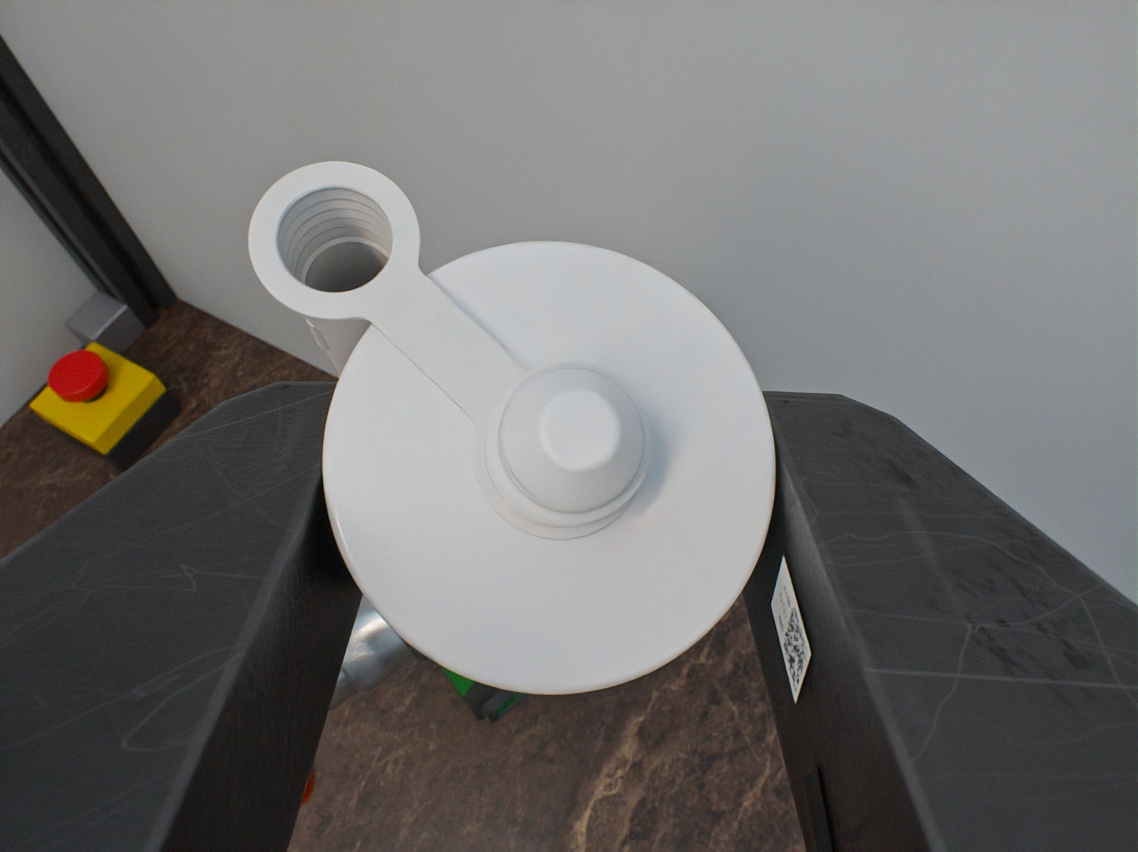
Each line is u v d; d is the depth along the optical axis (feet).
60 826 0.174
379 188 0.294
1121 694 0.209
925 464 0.292
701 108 0.965
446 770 1.787
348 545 0.274
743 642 1.901
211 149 1.647
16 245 2.087
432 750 1.808
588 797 1.750
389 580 0.273
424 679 1.885
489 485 0.277
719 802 1.736
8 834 0.173
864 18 0.788
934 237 0.941
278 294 0.283
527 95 1.091
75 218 2.051
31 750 0.190
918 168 0.883
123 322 2.329
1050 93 0.755
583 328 0.296
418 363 0.283
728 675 1.865
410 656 1.250
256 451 0.292
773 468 0.297
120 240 2.197
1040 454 1.128
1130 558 1.202
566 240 1.292
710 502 0.291
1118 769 0.190
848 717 0.223
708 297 1.225
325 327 0.318
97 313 2.305
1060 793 0.185
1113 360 0.948
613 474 0.243
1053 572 0.246
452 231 1.436
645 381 0.295
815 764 0.250
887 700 0.205
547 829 1.722
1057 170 0.808
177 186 1.863
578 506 0.247
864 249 1.006
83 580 0.237
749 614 0.338
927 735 0.197
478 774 1.781
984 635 0.224
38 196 1.983
